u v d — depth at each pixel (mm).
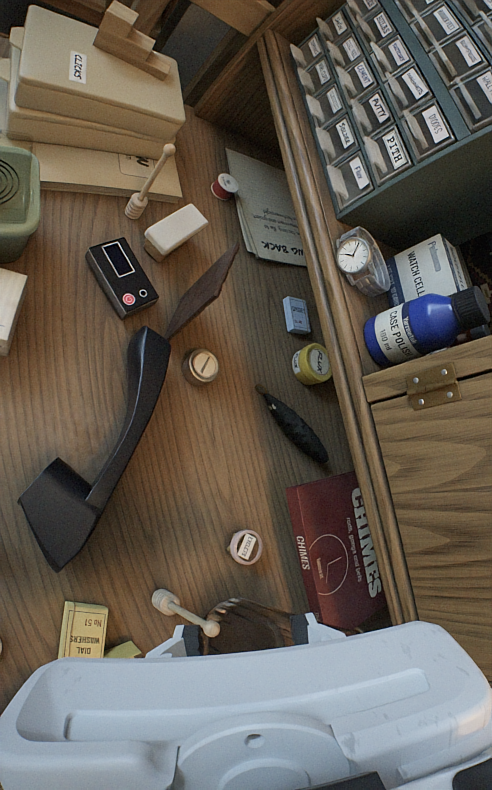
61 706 82
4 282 187
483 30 191
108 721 84
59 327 252
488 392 216
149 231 296
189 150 393
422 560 262
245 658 133
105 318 289
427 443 249
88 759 58
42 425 231
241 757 78
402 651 139
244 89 385
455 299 248
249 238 448
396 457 266
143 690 102
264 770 77
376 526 286
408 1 223
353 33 257
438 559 253
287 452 443
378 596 422
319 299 293
